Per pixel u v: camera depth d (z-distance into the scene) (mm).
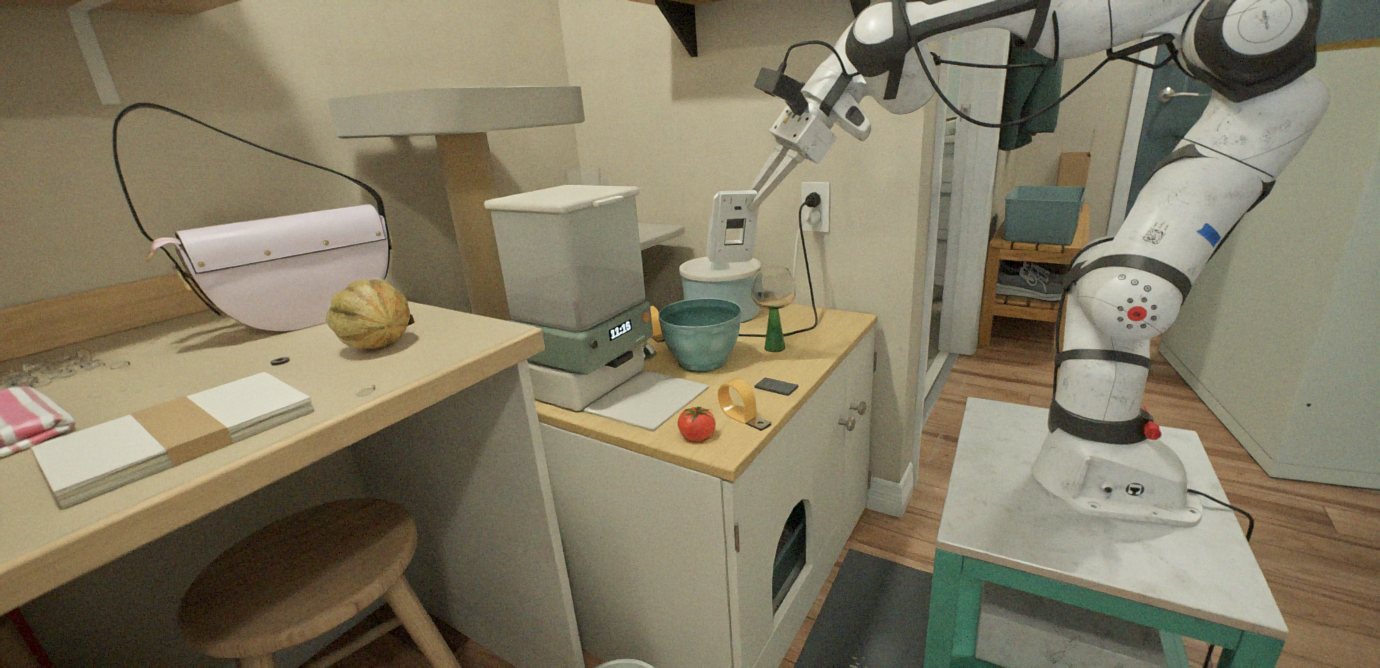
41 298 844
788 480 1024
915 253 1302
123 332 908
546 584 1001
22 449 572
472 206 1145
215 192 998
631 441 912
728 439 897
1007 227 2327
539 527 951
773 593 1236
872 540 1458
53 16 815
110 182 889
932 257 1407
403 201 1278
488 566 1091
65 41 829
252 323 830
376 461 1195
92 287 887
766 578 999
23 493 504
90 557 455
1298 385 1502
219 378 718
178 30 931
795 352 1190
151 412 598
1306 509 1472
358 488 1278
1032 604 943
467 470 1011
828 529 1278
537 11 1513
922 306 1450
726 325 1075
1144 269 726
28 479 525
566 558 1124
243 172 1027
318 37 1098
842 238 1374
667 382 1080
